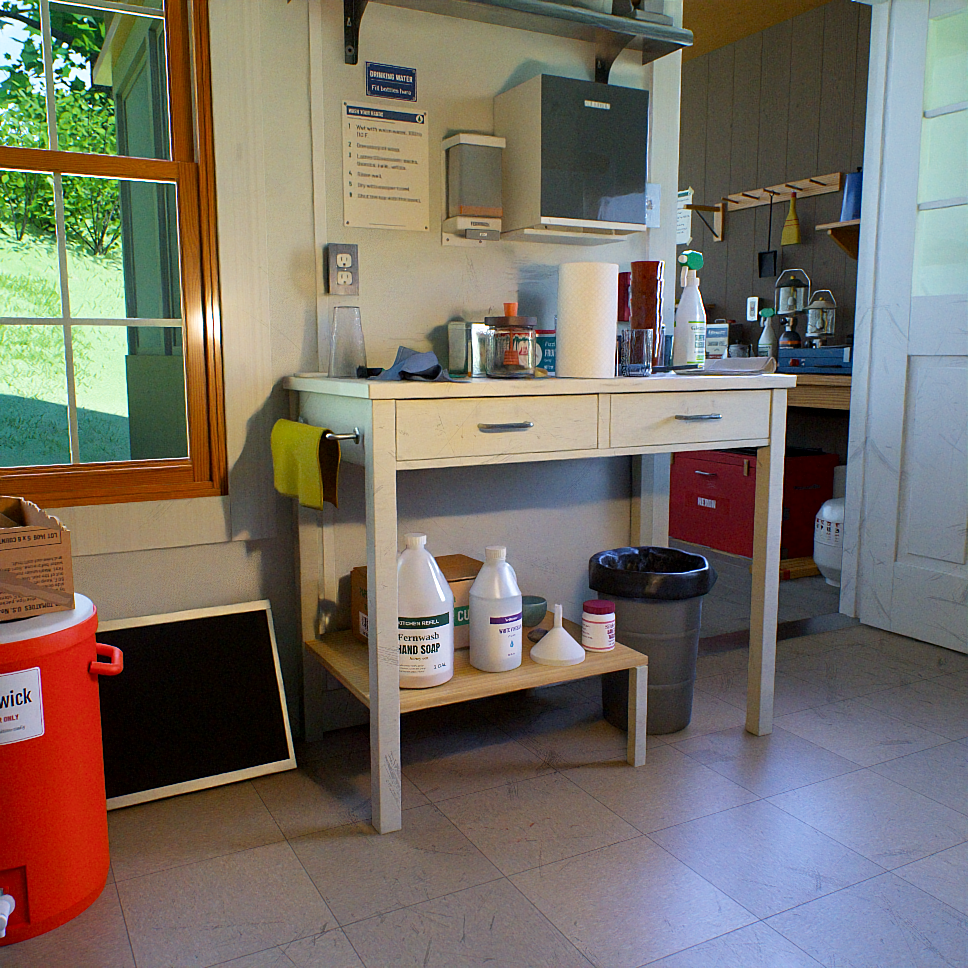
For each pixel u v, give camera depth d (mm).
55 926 1485
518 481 2438
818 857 1693
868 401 3091
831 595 3501
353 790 1955
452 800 1911
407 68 2153
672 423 1985
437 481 2328
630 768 2055
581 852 1712
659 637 2179
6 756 1404
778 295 4511
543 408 1829
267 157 2034
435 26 2176
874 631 3052
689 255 2247
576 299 1880
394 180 2173
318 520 2194
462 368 2122
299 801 1908
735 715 2352
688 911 1531
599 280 1871
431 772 2038
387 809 1774
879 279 3020
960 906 1543
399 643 1830
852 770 2043
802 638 2979
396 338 2228
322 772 2039
